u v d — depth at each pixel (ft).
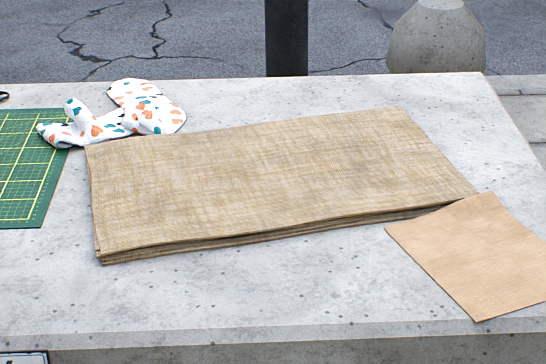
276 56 8.770
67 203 3.684
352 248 3.366
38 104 4.582
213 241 3.377
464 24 5.915
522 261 3.272
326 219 3.468
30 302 3.084
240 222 3.443
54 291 3.140
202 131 4.163
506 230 3.461
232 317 2.999
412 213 3.558
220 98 4.629
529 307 3.033
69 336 2.930
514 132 4.240
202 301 3.080
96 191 3.657
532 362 3.047
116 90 4.668
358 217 3.513
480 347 3.000
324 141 4.035
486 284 3.147
